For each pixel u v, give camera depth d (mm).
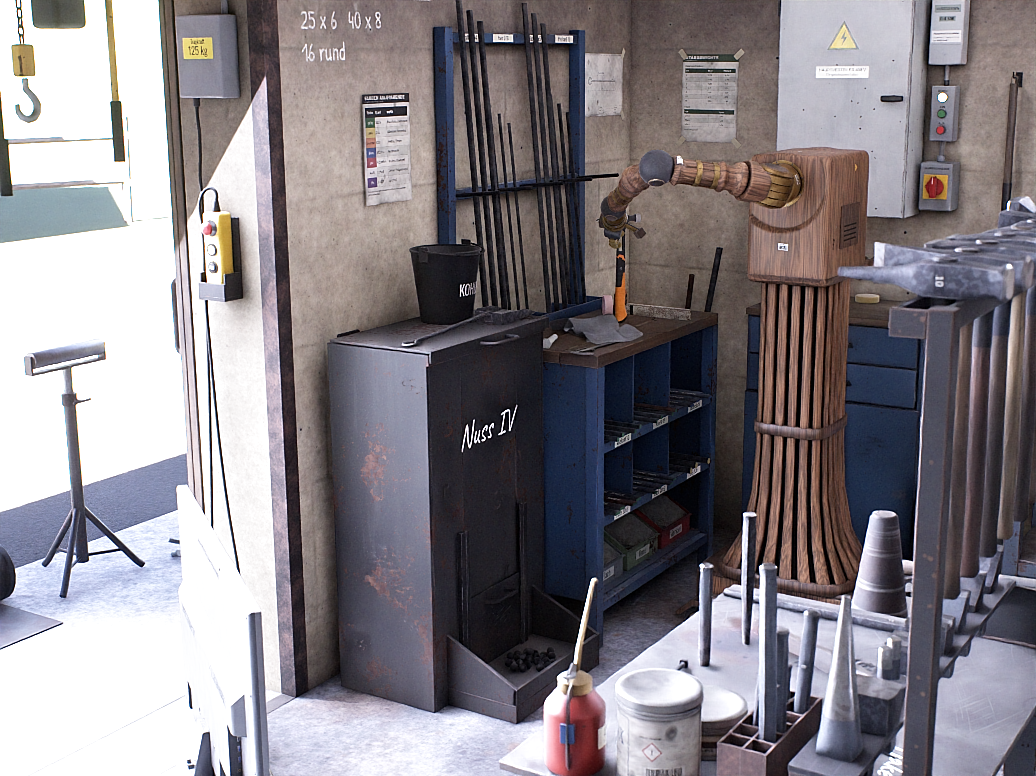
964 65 4405
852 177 3889
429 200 4096
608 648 4144
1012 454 1692
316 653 3893
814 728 1680
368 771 3437
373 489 3700
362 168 3821
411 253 3867
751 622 2138
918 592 1394
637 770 1633
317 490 3816
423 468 3595
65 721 3714
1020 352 1666
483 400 3766
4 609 4468
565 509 4104
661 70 4961
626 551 4356
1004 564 4214
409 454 3611
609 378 4243
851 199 3902
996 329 1597
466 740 3590
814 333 3927
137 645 4196
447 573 3714
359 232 3841
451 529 3706
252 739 2903
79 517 4673
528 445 3989
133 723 3699
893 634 1752
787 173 3718
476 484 3784
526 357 3926
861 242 4016
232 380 3732
